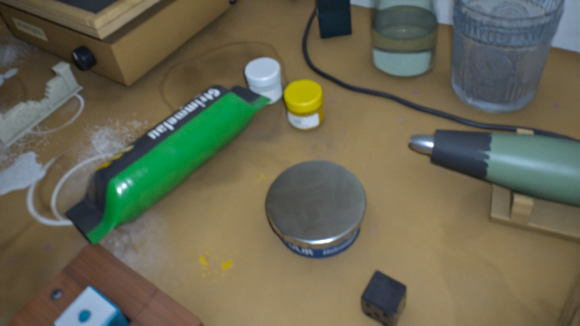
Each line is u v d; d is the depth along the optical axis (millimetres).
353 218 331
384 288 295
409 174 387
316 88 432
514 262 318
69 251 374
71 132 487
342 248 336
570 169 314
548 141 330
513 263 318
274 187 362
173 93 515
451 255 328
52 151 469
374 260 333
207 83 520
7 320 336
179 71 545
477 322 292
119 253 366
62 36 547
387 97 459
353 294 316
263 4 640
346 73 500
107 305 289
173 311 298
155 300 305
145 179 367
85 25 460
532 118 416
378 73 493
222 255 353
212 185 406
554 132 400
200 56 563
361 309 308
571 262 313
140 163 370
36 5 502
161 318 296
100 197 363
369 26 563
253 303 321
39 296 319
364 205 338
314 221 333
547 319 288
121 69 506
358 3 611
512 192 340
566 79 448
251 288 330
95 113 506
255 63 476
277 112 468
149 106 503
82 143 472
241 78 519
